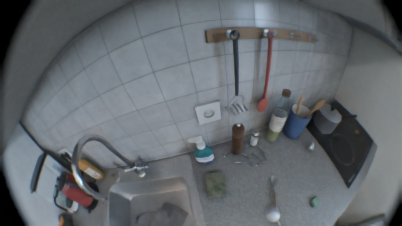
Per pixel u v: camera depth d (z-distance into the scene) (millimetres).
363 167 225
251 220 300
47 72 129
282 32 270
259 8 220
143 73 281
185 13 209
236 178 433
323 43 311
